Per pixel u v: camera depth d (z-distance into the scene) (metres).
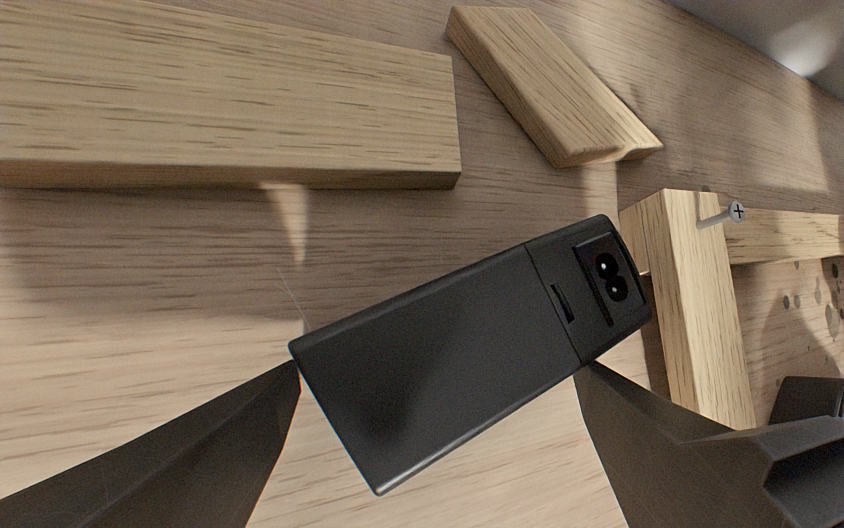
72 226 0.072
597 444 0.108
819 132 0.342
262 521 0.085
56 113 0.063
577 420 0.149
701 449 0.073
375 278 0.113
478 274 0.096
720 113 0.247
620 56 0.199
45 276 0.068
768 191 0.266
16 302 0.065
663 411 0.092
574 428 0.147
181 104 0.077
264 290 0.095
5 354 0.063
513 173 0.150
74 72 0.066
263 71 0.089
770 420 0.222
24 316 0.065
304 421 0.095
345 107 0.101
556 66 0.150
